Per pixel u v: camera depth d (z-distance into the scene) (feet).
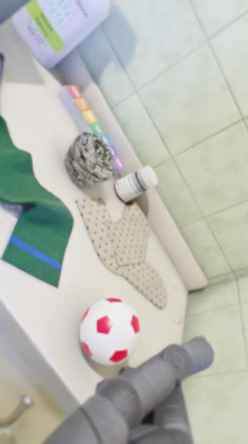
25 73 1.395
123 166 1.871
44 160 1.237
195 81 1.611
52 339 0.891
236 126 1.641
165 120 1.748
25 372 1.047
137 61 1.661
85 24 1.422
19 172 1.022
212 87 1.598
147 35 1.592
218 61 1.539
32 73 1.453
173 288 1.886
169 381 0.409
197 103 1.654
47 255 1.002
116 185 1.705
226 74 1.552
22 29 1.476
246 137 1.648
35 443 1.243
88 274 1.178
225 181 1.786
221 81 1.573
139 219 1.782
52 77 1.628
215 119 1.660
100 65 1.732
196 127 1.709
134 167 1.851
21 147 1.140
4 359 1.055
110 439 0.315
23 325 0.826
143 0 1.532
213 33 1.497
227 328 1.659
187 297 2.165
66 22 1.417
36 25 1.450
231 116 1.628
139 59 1.653
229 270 2.029
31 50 1.521
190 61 1.579
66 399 0.895
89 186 1.482
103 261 1.297
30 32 1.473
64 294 1.014
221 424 1.201
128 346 0.893
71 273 1.091
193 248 2.046
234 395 1.280
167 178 1.894
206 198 1.868
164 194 1.946
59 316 0.953
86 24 1.422
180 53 1.578
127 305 0.972
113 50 1.676
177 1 1.489
